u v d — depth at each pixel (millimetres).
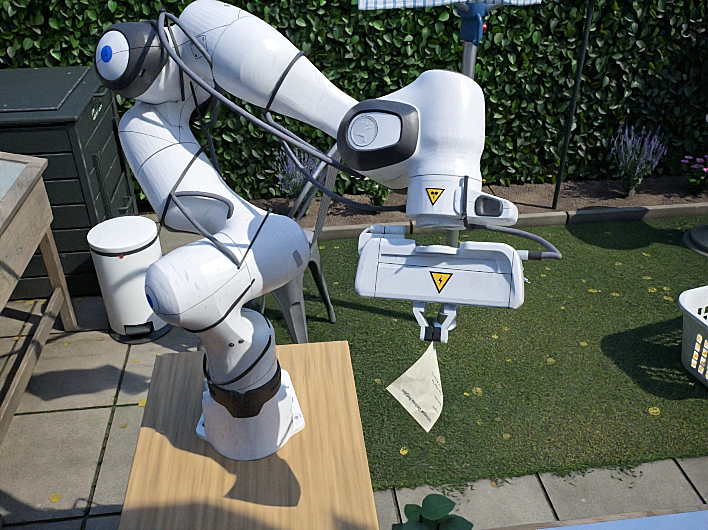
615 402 2300
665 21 3398
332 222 3405
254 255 914
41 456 2107
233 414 1030
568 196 3648
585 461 2077
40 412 2282
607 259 3108
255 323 992
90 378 2422
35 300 2850
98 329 2676
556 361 2488
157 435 1117
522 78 3450
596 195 3657
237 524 967
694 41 3435
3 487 2003
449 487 1994
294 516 978
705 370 2340
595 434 2173
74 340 2614
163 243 3268
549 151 3689
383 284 781
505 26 3318
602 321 2700
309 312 2759
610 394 2334
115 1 3007
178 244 3258
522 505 1937
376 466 2064
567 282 2948
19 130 2452
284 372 1239
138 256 2445
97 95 2682
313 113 927
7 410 1996
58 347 2577
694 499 1952
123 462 2084
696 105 3647
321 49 3295
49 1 2991
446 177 738
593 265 3069
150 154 947
